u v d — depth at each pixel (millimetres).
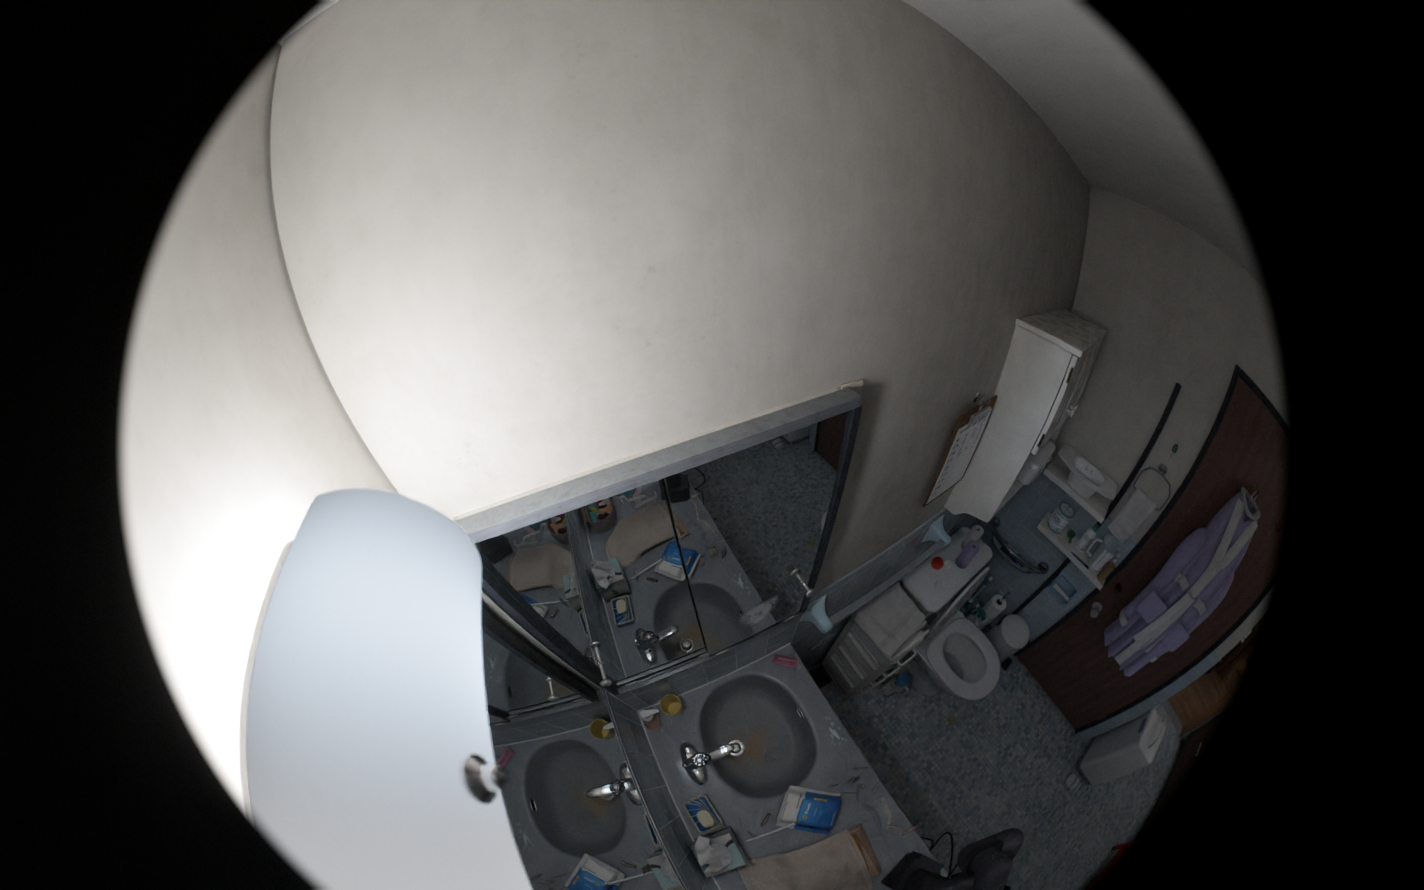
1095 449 851
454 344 236
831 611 1075
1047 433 625
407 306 199
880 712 1365
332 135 80
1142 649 446
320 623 71
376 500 135
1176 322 344
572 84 156
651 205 242
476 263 210
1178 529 427
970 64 197
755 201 270
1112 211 434
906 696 1397
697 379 357
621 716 743
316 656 60
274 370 118
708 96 196
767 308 342
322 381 180
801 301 353
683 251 276
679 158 225
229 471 69
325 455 174
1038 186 388
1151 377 523
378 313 188
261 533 89
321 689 52
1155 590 465
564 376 296
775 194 272
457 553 164
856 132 251
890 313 417
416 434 257
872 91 221
